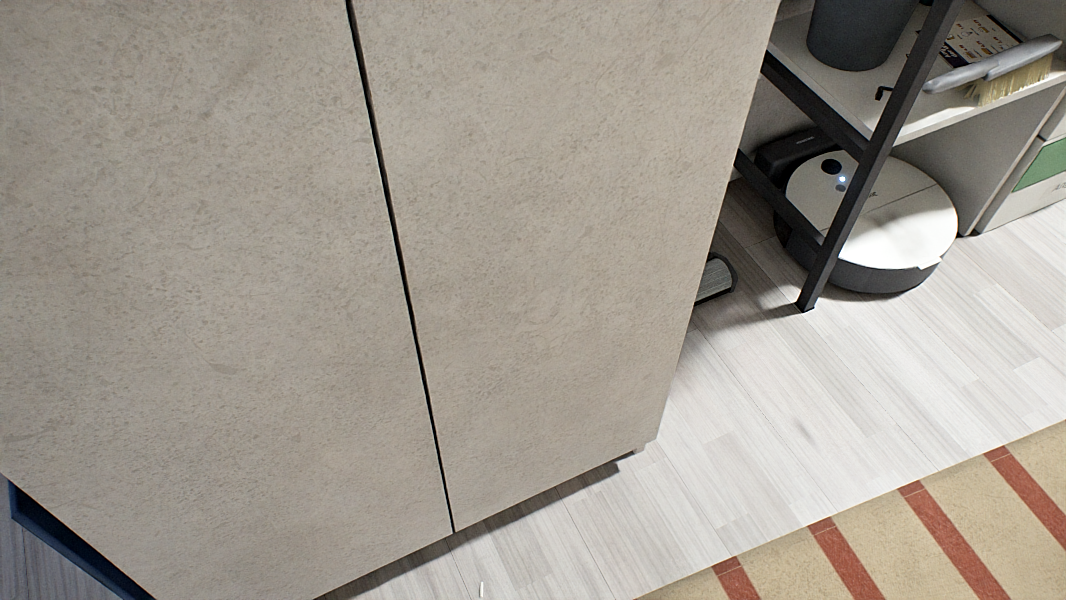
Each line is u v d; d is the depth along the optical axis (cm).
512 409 95.4
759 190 148.7
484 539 122.7
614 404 107.9
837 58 128.3
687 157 74.0
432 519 108.6
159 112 47.3
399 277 68.0
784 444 132.7
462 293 73.8
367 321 70.5
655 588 118.2
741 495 127.2
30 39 41.3
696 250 87.4
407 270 67.8
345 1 50.0
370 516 99.3
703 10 61.1
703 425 134.8
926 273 149.7
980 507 125.9
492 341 82.2
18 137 44.7
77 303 54.8
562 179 68.2
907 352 144.1
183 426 69.7
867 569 119.8
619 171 71.0
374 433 85.1
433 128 57.5
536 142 63.4
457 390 86.3
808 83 129.7
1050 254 158.3
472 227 67.5
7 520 124.8
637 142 69.1
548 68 58.3
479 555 121.2
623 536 123.0
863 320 148.4
